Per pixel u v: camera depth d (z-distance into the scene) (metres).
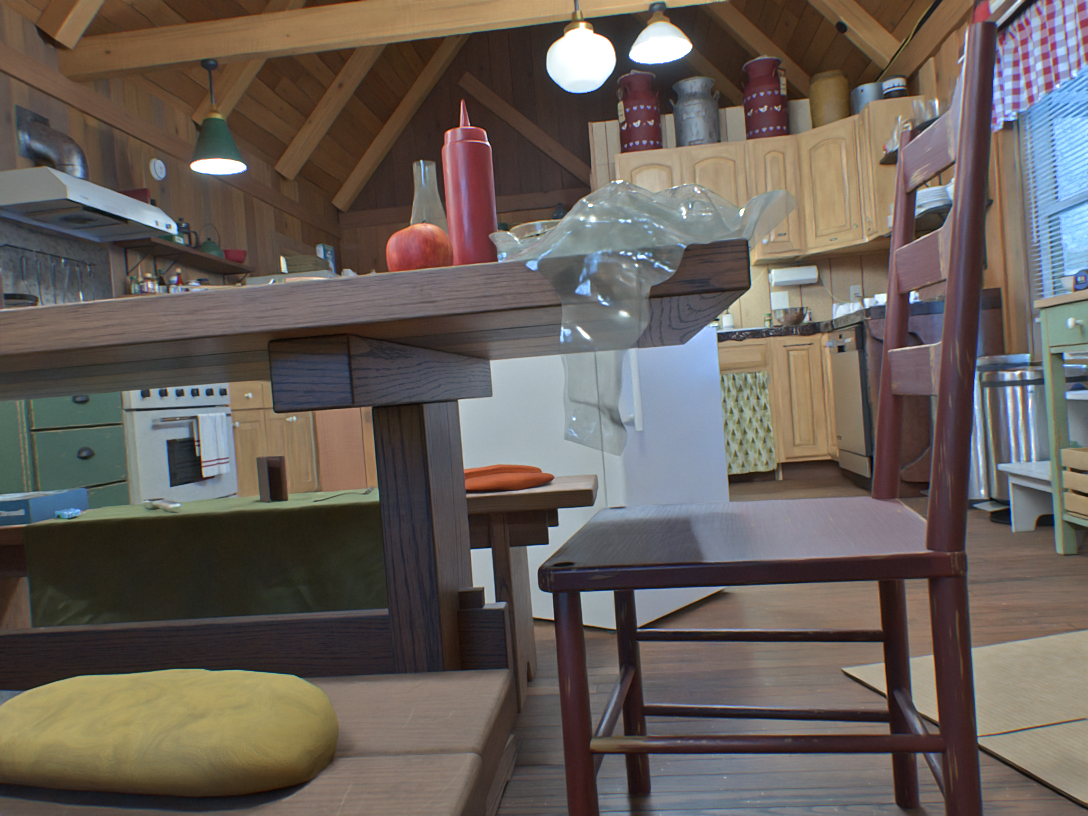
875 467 1.249
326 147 7.665
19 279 4.029
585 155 8.348
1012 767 1.346
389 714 0.548
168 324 0.741
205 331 0.738
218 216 6.077
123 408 3.725
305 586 1.777
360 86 7.482
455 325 0.808
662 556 0.953
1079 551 2.758
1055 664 1.755
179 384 1.594
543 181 8.397
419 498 1.076
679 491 2.388
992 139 3.998
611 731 1.109
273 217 7.035
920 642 1.985
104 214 4.638
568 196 8.345
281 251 7.318
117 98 4.952
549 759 1.512
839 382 4.624
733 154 5.443
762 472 5.268
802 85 6.660
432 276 0.716
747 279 0.686
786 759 1.437
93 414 3.497
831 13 5.379
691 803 1.313
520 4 4.189
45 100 4.322
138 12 4.813
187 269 5.591
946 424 0.866
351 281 0.723
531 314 0.758
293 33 4.311
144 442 3.793
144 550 1.807
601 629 2.301
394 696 0.581
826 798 1.295
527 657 1.878
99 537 1.817
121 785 0.434
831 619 2.224
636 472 2.236
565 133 8.362
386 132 8.373
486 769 0.498
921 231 4.703
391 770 0.462
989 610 2.192
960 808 0.874
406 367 0.986
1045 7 3.222
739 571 0.899
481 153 0.896
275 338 0.793
